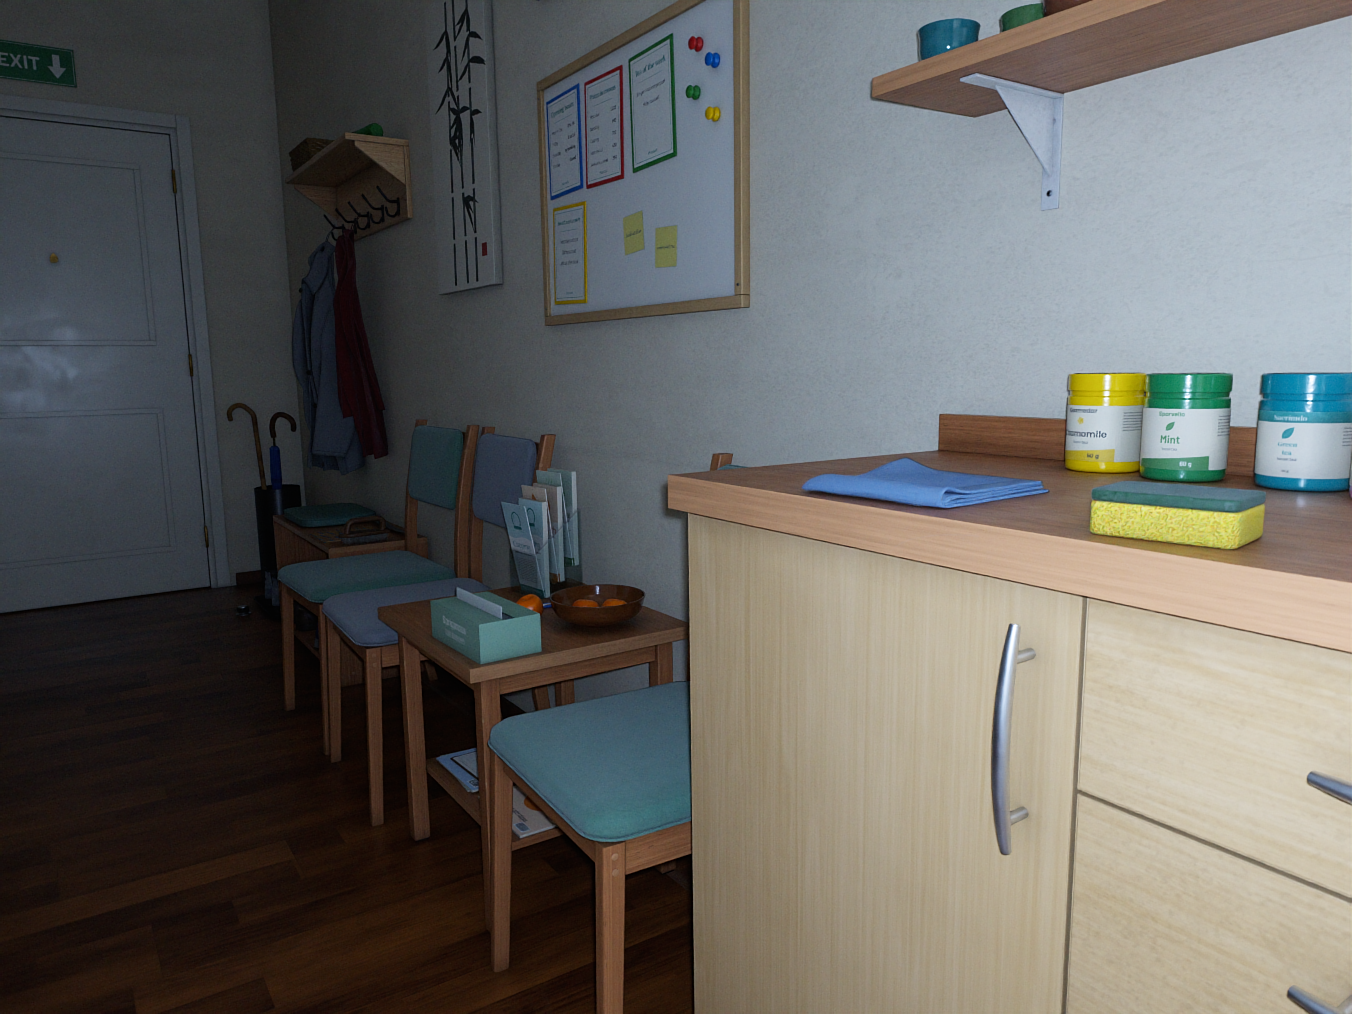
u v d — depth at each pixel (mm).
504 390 2576
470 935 1720
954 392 1316
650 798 1264
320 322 3578
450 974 1610
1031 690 718
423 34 2813
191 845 2061
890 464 973
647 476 2007
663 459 1949
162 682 3146
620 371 2058
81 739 2667
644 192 1892
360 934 1728
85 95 4002
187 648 3529
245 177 4378
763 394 1661
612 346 2076
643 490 2026
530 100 2285
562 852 2010
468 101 2522
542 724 1510
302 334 3595
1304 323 947
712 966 1131
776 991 1029
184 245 4271
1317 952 568
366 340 3390
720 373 1759
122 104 4078
